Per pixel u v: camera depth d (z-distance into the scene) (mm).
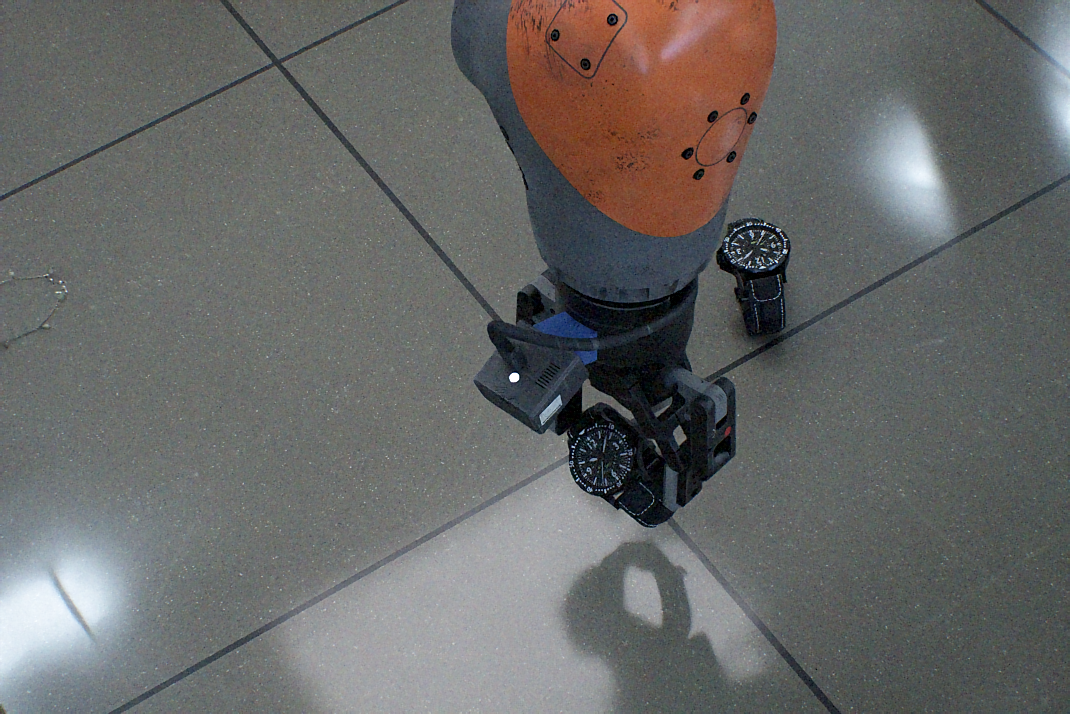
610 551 1461
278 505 1511
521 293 1361
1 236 1690
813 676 1390
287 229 1665
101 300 1640
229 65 1779
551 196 1205
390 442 1534
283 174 1699
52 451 1559
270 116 1739
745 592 1432
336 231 1658
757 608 1424
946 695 1372
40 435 1569
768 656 1402
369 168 1694
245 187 1695
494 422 1535
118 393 1585
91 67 1794
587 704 1394
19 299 1649
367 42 1779
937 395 1511
